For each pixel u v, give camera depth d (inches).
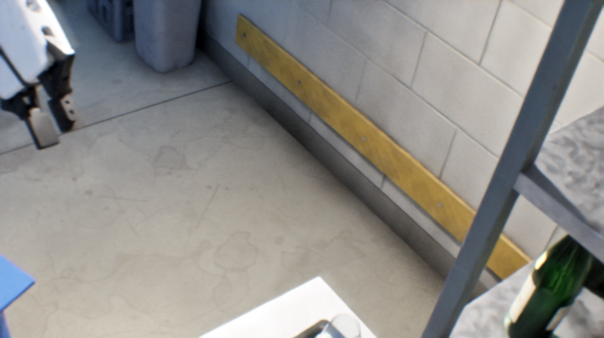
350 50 98.34
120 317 85.38
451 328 44.21
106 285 88.79
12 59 28.84
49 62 29.26
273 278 93.92
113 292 88.13
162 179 105.40
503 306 48.19
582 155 36.39
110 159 107.08
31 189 99.67
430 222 96.49
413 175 95.03
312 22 103.23
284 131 118.53
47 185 100.79
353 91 100.83
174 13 118.82
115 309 86.17
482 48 79.13
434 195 92.88
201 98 122.33
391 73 93.07
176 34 122.29
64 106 28.92
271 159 112.54
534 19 72.06
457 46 82.13
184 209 101.30
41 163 104.12
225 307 89.08
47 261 90.17
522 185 34.62
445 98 86.57
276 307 47.85
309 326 45.96
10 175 101.16
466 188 88.67
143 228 97.31
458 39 81.63
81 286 88.01
